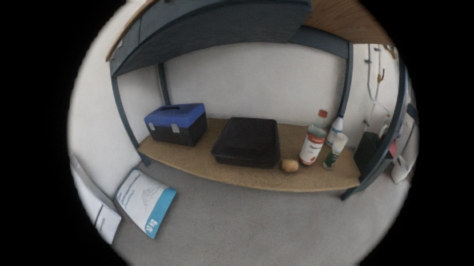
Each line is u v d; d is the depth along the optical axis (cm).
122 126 49.3
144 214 29.3
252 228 37.4
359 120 57.3
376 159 21.3
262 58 57.1
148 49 22.5
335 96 56.5
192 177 61.5
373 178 28.1
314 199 45.0
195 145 59.1
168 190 46.8
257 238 32.9
